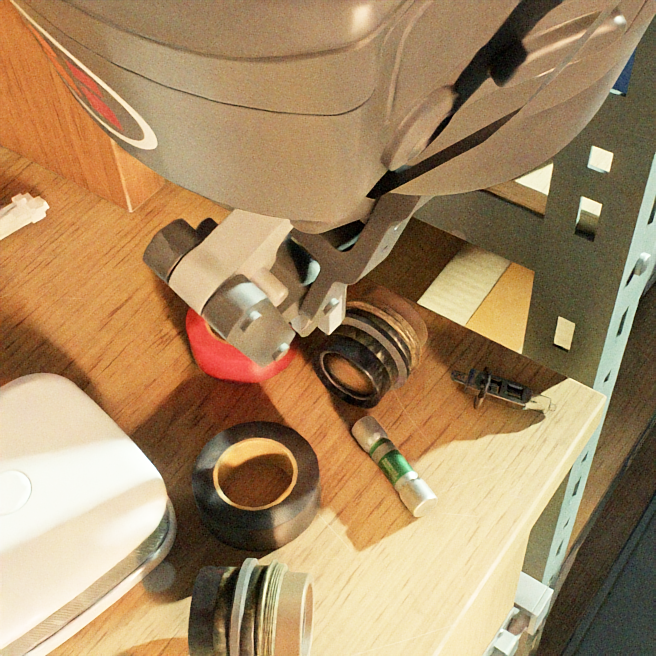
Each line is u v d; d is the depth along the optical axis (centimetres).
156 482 43.4
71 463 43.9
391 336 46.8
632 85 38.8
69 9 8.7
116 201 59.0
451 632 41.9
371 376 46.0
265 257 20.8
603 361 51.3
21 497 42.9
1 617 39.5
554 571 72.4
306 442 45.9
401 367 47.1
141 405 50.0
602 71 15.0
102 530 41.8
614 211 43.5
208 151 10.8
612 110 40.2
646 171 41.1
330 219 12.4
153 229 58.0
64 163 59.8
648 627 128.1
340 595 43.1
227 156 10.8
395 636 41.8
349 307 48.2
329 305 25.5
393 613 42.4
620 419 85.8
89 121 54.8
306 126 9.6
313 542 44.7
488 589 44.5
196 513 45.9
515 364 50.6
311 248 24.0
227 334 19.8
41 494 42.9
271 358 24.9
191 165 11.5
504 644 62.0
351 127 9.7
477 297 81.7
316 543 44.7
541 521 63.9
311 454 45.5
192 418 49.4
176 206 59.2
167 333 52.9
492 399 48.0
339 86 8.7
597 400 49.0
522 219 47.9
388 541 44.6
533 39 11.7
